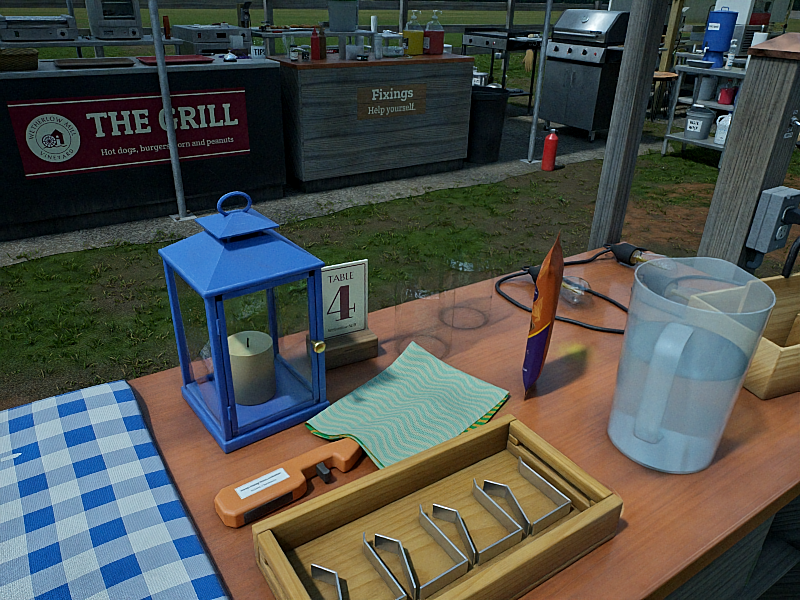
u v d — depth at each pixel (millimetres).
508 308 967
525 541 548
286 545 527
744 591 990
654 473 642
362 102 4367
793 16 11556
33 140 3353
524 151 5768
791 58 1095
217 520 571
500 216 4103
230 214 615
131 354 2475
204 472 626
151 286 3028
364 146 4520
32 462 616
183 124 3753
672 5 7269
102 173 3611
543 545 499
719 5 6816
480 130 5192
